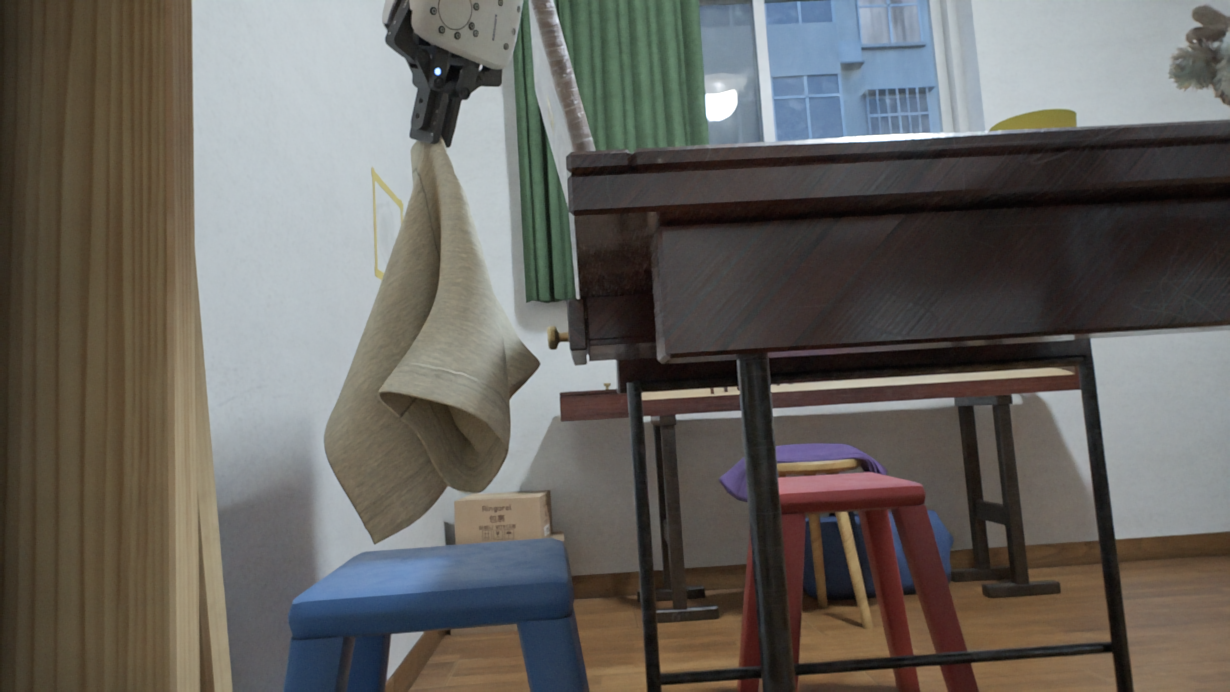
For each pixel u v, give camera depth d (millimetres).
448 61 639
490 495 2480
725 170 473
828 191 473
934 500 2700
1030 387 2375
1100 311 502
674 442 2326
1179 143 486
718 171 473
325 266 1418
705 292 496
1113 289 503
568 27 2712
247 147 1107
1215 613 2044
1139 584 2385
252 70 1141
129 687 256
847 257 500
